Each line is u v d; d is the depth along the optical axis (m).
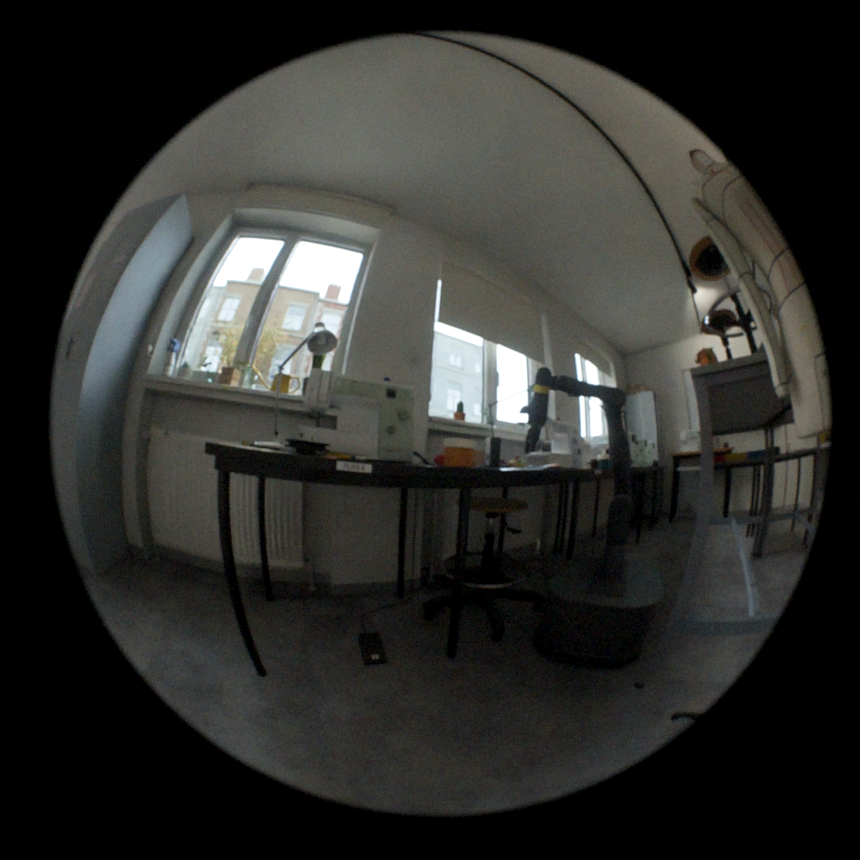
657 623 0.524
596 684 0.345
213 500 0.793
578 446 1.375
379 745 0.189
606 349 2.895
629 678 0.300
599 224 1.222
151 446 0.613
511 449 1.872
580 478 1.073
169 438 0.680
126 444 0.483
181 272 0.661
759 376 0.200
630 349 3.039
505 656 0.622
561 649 0.548
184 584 0.516
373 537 1.158
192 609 0.408
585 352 2.583
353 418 1.185
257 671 0.308
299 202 1.027
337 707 0.305
